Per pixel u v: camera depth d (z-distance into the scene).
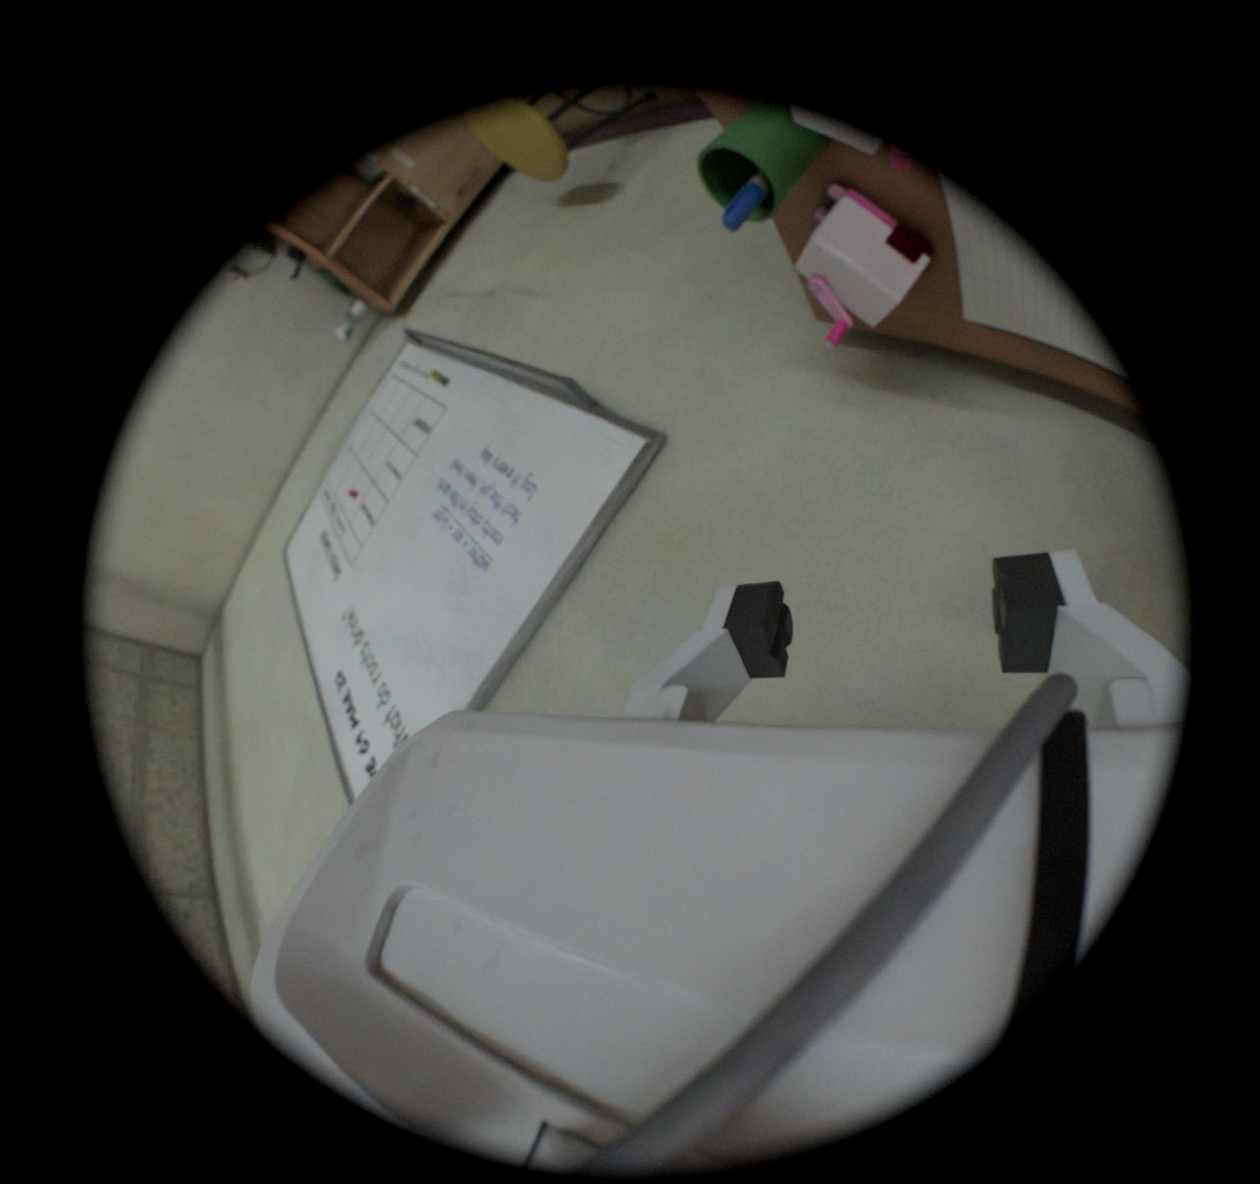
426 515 1.142
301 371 1.988
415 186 1.549
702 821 0.065
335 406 2.042
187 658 2.264
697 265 0.857
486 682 0.828
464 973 0.065
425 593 1.041
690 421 0.751
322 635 1.323
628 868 0.065
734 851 0.060
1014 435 0.475
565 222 1.251
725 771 0.069
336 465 1.702
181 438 1.810
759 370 0.701
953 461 0.508
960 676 0.452
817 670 0.536
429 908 0.077
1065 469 0.437
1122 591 0.385
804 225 0.463
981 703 0.435
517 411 1.036
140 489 1.788
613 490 0.779
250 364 1.842
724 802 0.066
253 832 1.329
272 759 1.362
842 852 0.054
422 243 1.817
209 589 2.212
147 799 1.507
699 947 0.054
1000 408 0.490
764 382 0.689
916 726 0.463
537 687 0.782
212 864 1.509
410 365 1.552
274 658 1.573
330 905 0.078
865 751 0.062
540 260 1.256
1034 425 0.464
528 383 1.034
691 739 0.076
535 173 1.135
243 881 1.304
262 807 1.327
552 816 0.077
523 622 0.816
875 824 0.055
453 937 0.071
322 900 0.079
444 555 1.039
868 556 0.537
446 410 1.256
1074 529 0.422
